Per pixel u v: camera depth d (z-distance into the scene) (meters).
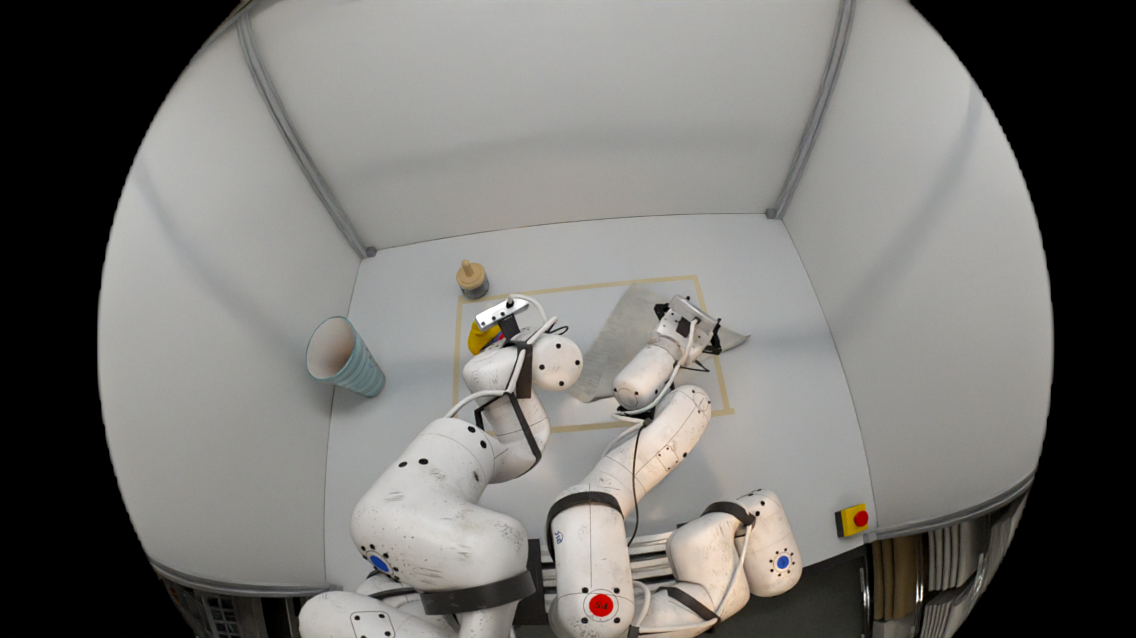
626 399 0.652
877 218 0.728
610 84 0.810
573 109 0.870
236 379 0.616
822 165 0.908
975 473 0.429
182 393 0.447
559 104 0.854
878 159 0.666
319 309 0.969
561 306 1.093
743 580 0.443
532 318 1.081
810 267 1.086
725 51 0.714
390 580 0.455
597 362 1.012
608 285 1.117
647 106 0.869
